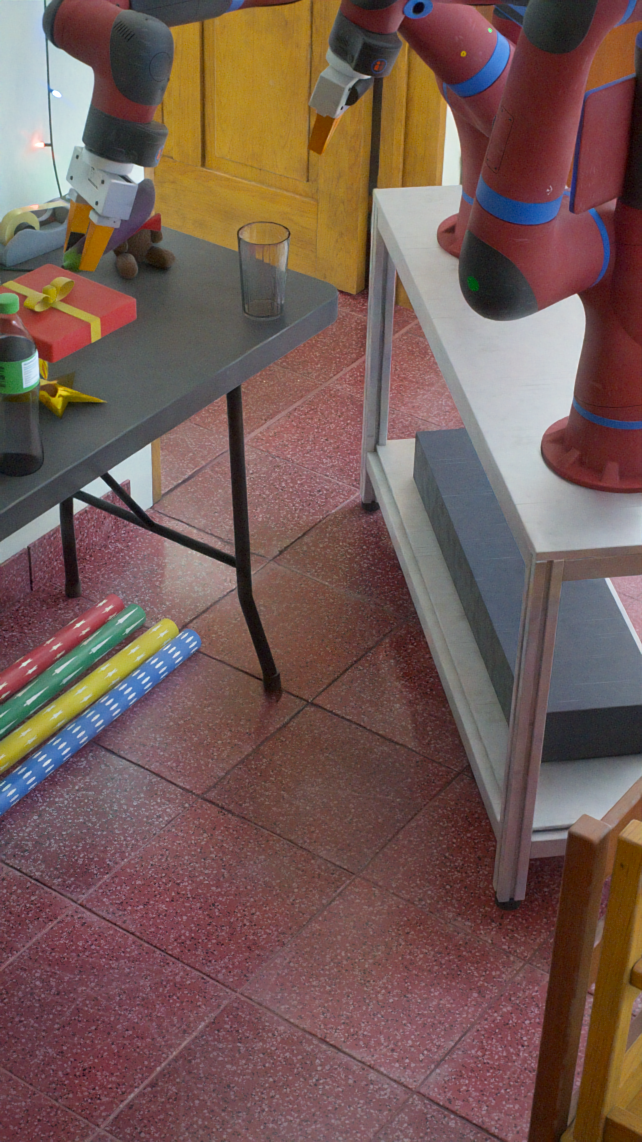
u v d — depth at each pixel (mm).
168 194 4819
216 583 3720
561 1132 2138
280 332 2968
